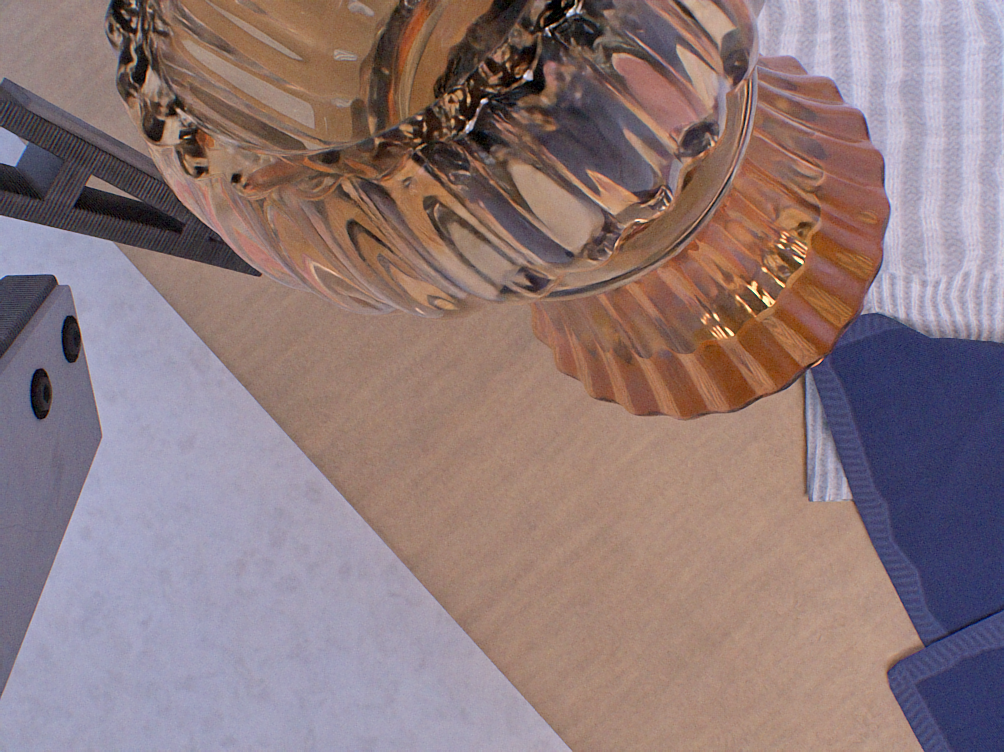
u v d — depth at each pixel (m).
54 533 0.107
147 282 0.274
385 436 0.268
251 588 0.272
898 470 0.257
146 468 0.273
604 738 0.266
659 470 0.266
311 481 0.272
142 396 0.274
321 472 0.268
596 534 0.267
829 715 0.265
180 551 0.273
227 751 0.272
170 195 0.149
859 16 0.250
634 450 0.267
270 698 0.272
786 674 0.265
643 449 0.267
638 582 0.266
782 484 0.266
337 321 0.269
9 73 0.271
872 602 0.265
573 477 0.267
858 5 0.250
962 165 0.248
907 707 0.263
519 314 0.268
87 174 0.144
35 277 0.111
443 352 0.268
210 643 0.272
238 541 0.273
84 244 0.275
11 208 0.142
